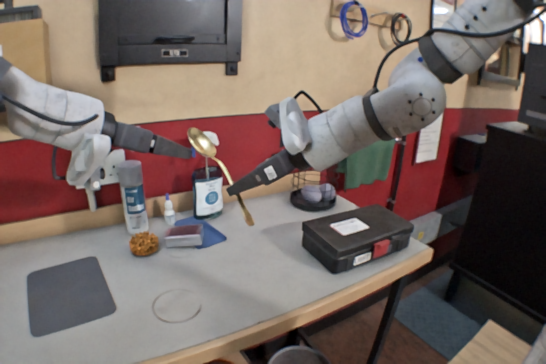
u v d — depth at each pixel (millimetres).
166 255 782
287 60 1025
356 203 1431
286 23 977
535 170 1238
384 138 398
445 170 1763
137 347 508
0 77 274
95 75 767
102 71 766
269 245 843
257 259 783
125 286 660
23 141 724
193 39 808
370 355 1019
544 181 1200
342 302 669
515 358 450
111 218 900
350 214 859
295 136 402
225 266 751
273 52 992
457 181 1896
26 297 582
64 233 841
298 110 443
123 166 793
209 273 724
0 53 528
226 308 619
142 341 522
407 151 1502
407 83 344
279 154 466
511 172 1356
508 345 484
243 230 913
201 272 726
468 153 1675
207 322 580
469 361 468
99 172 411
